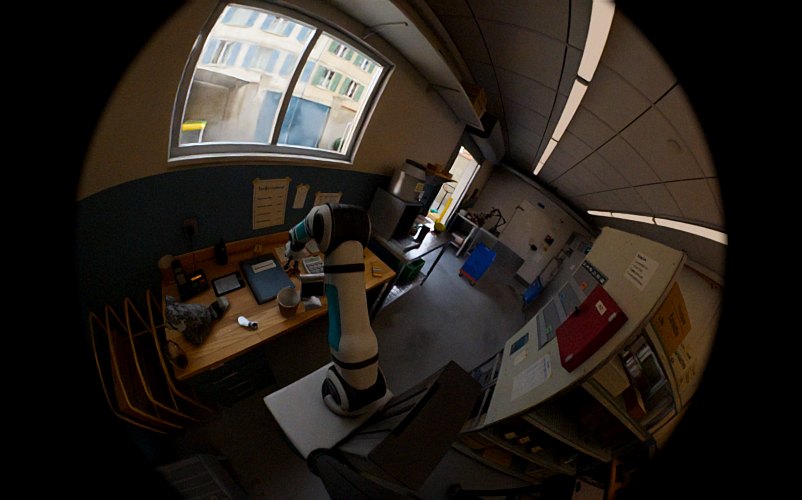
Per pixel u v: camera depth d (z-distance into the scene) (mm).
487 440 798
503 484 605
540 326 1046
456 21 585
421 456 167
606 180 1252
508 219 4672
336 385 316
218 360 407
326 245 325
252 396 795
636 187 758
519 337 1272
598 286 582
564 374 525
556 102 893
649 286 264
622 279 466
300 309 793
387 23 444
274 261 909
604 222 2399
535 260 4427
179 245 507
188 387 487
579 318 612
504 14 336
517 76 920
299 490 382
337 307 326
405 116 1213
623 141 549
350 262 336
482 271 3191
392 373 1477
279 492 301
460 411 252
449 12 508
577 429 453
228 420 544
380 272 1250
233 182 637
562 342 631
